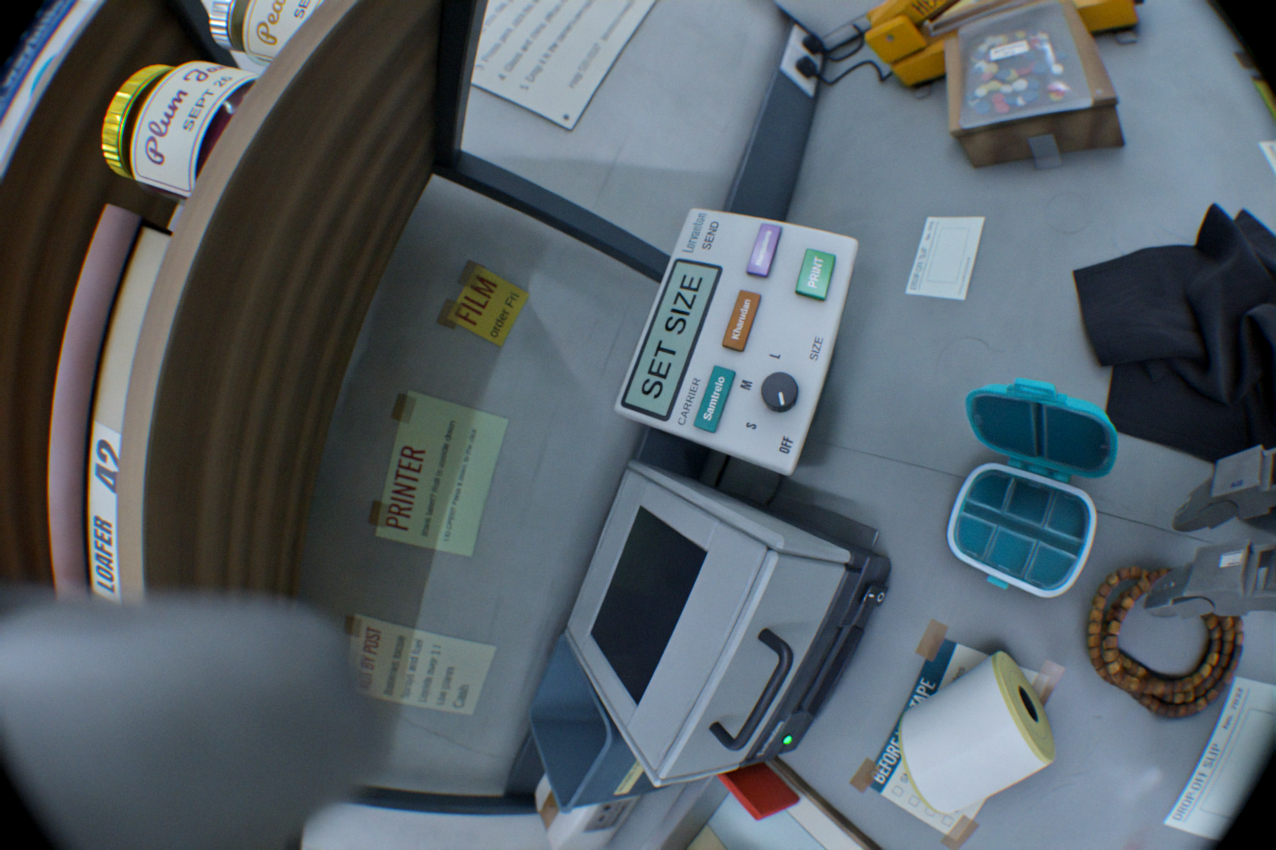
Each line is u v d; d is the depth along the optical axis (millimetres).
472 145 428
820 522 394
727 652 232
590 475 564
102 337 96
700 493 324
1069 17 130
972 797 128
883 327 398
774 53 597
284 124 98
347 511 430
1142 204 145
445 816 529
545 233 489
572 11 432
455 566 499
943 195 351
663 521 343
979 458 272
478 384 483
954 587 256
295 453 280
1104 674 117
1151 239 142
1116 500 159
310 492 362
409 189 326
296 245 162
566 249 504
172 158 80
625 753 344
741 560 252
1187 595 63
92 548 97
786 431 329
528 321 498
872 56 493
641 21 482
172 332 85
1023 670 179
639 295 556
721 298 368
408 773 492
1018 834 112
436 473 474
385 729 471
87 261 82
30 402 102
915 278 370
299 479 309
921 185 381
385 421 440
